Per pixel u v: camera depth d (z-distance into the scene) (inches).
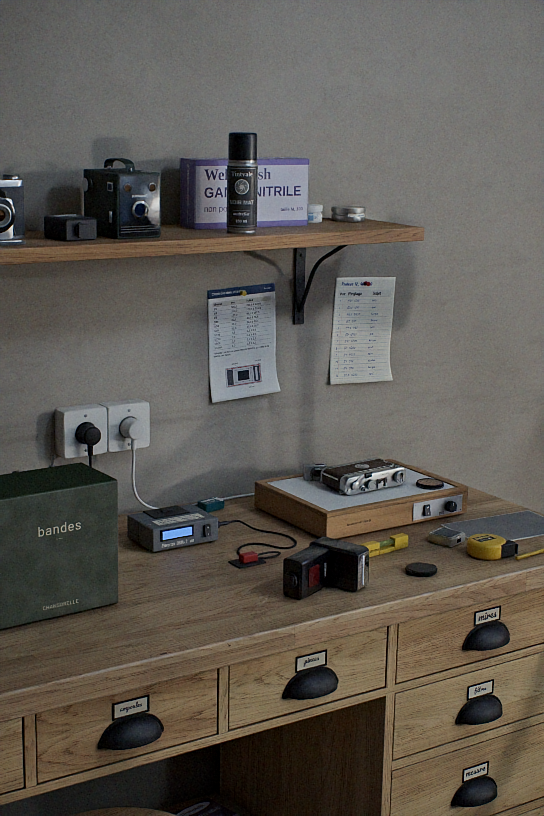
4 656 73.65
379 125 103.98
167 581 85.18
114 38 90.61
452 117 107.72
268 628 78.13
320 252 103.37
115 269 94.15
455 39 106.30
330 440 107.61
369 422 109.43
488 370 115.43
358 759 89.46
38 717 72.47
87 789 101.69
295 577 82.03
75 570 79.04
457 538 92.81
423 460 113.46
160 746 77.27
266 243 90.08
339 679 83.70
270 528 95.72
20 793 72.77
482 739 91.86
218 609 80.81
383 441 110.64
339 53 100.64
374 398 109.20
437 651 87.86
